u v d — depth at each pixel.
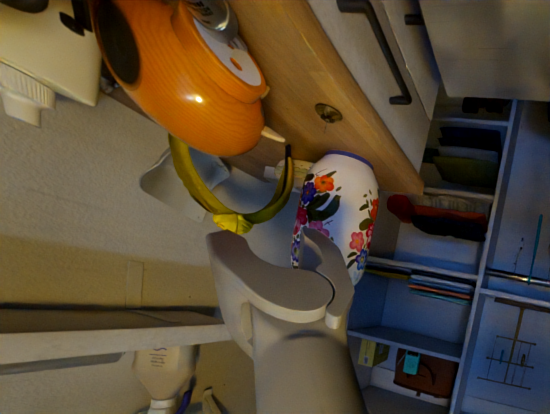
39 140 0.371
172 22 0.210
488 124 1.044
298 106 0.314
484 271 1.110
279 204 0.412
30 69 0.230
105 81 0.317
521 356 1.421
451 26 0.240
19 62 0.227
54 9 0.234
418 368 1.244
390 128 0.410
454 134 1.103
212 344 0.620
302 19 0.217
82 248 0.407
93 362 0.379
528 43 0.241
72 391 0.431
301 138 0.395
